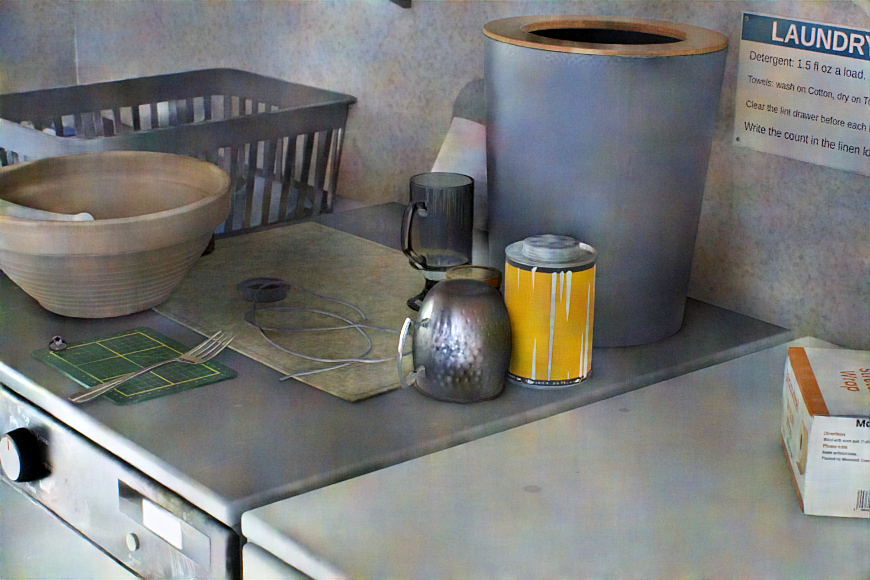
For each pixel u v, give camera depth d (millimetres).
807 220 1885
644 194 1610
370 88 2476
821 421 1270
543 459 1392
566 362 1546
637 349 1665
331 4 2514
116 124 2398
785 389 1415
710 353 1657
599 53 1554
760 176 1927
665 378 1610
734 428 1466
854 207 1831
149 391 1520
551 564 1206
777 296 1940
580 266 1523
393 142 2457
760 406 1519
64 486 1520
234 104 2776
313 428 1448
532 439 1433
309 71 2590
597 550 1229
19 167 1827
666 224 1636
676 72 1574
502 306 1511
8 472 1563
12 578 1667
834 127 1828
